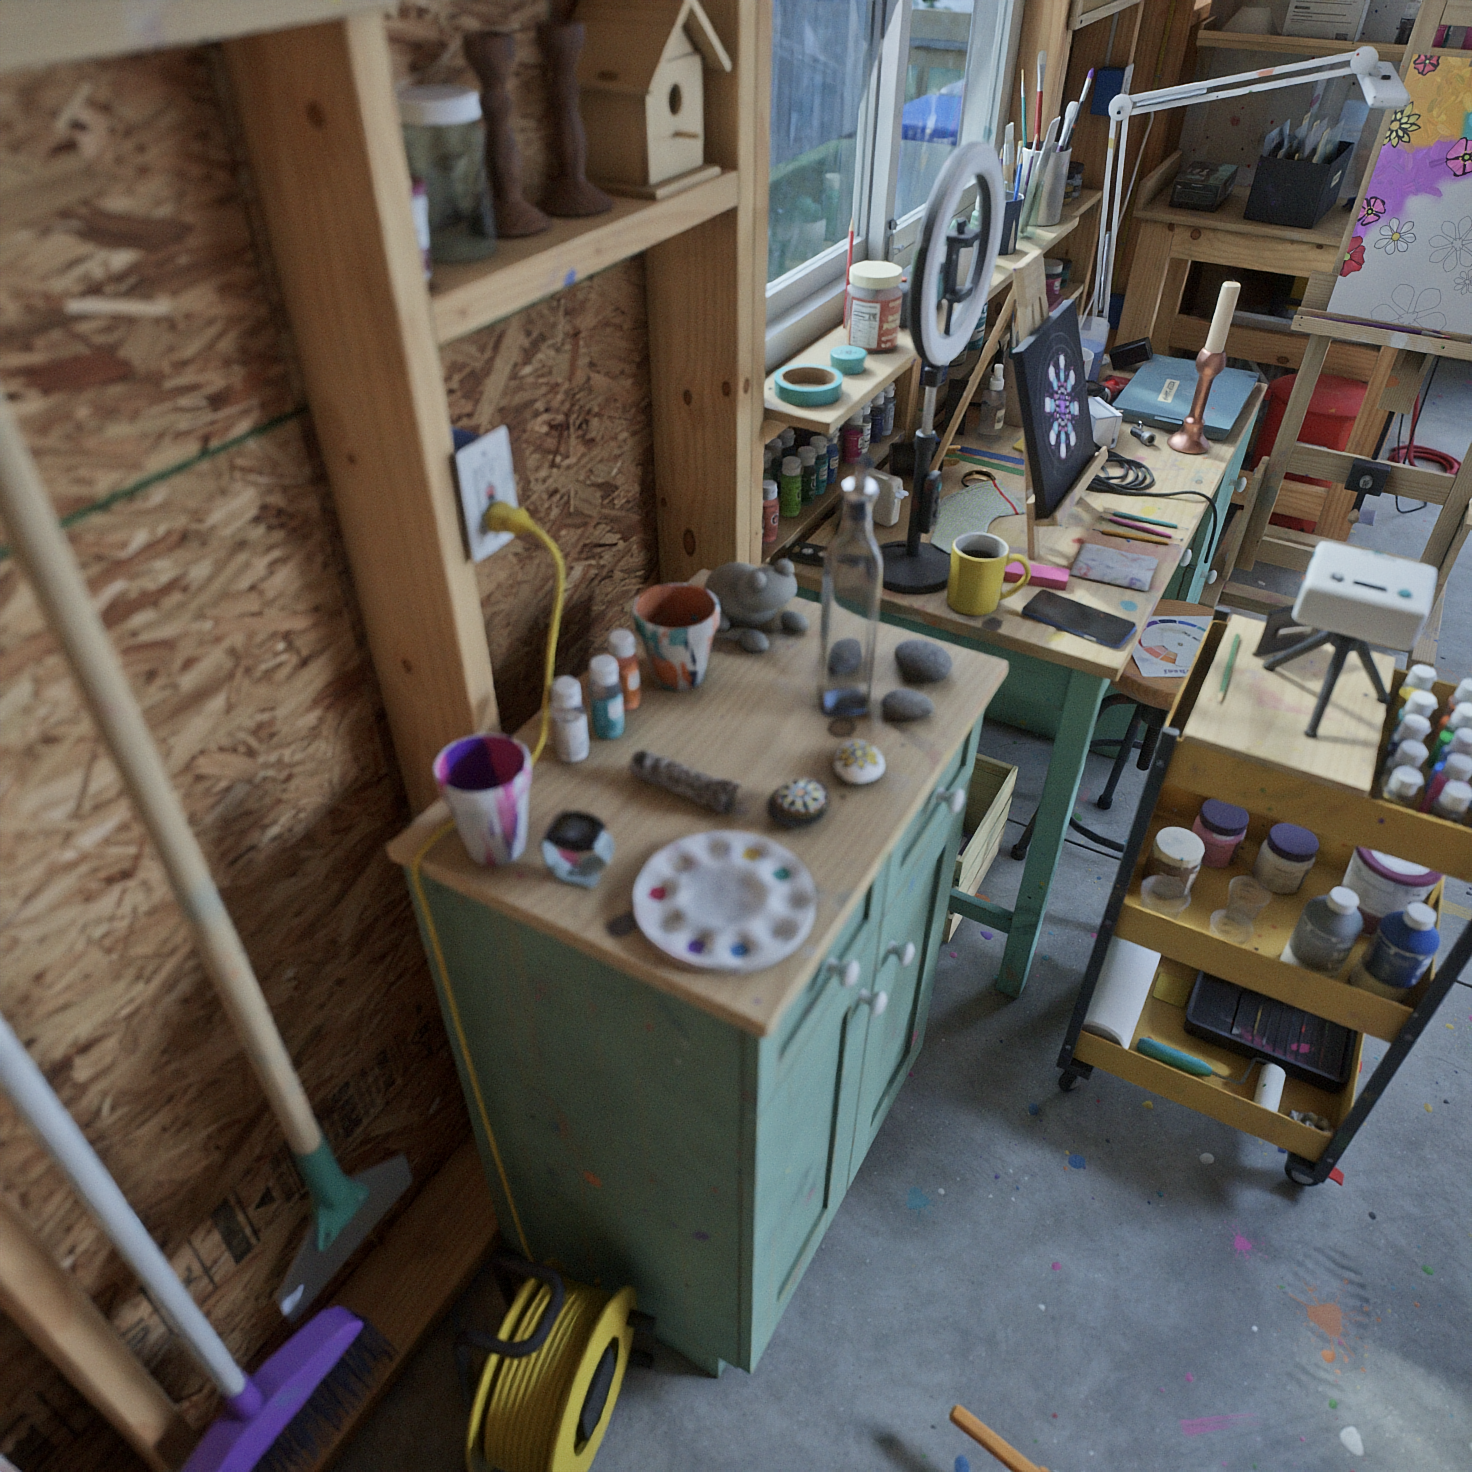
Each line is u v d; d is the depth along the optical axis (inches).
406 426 39.29
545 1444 50.06
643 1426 58.74
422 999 60.73
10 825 36.31
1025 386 62.87
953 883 80.04
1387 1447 57.95
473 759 43.14
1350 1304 63.54
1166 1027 73.19
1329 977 59.57
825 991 45.58
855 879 42.93
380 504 42.43
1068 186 106.32
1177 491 74.88
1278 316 141.71
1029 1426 58.73
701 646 50.46
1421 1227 67.00
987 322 99.97
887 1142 71.31
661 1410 59.33
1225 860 67.52
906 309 69.91
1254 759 53.11
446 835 44.77
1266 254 113.67
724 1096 42.97
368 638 47.87
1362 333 95.07
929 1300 63.73
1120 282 137.61
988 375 88.43
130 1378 41.60
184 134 34.03
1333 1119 67.99
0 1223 34.18
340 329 38.26
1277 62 116.99
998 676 53.13
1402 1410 59.30
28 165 30.52
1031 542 68.40
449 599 43.53
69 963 40.01
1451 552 102.98
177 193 34.43
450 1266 63.72
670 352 59.07
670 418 61.47
